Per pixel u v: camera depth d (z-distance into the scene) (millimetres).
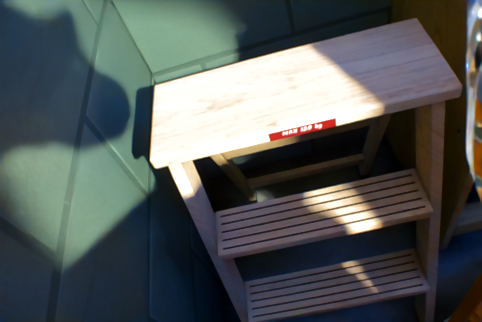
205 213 653
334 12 867
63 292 405
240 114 551
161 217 761
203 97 592
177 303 722
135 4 796
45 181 424
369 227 637
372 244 1029
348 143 1239
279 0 831
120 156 644
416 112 596
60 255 419
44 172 426
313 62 577
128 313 530
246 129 532
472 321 689
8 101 393
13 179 373
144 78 881
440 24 659
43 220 403
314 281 800
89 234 487
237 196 1227
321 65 569
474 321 688
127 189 639
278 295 803
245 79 592
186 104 592
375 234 1043
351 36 591
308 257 1054
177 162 552
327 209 666
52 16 528
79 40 595
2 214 347
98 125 591
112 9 781
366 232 1053
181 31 859
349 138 1218
